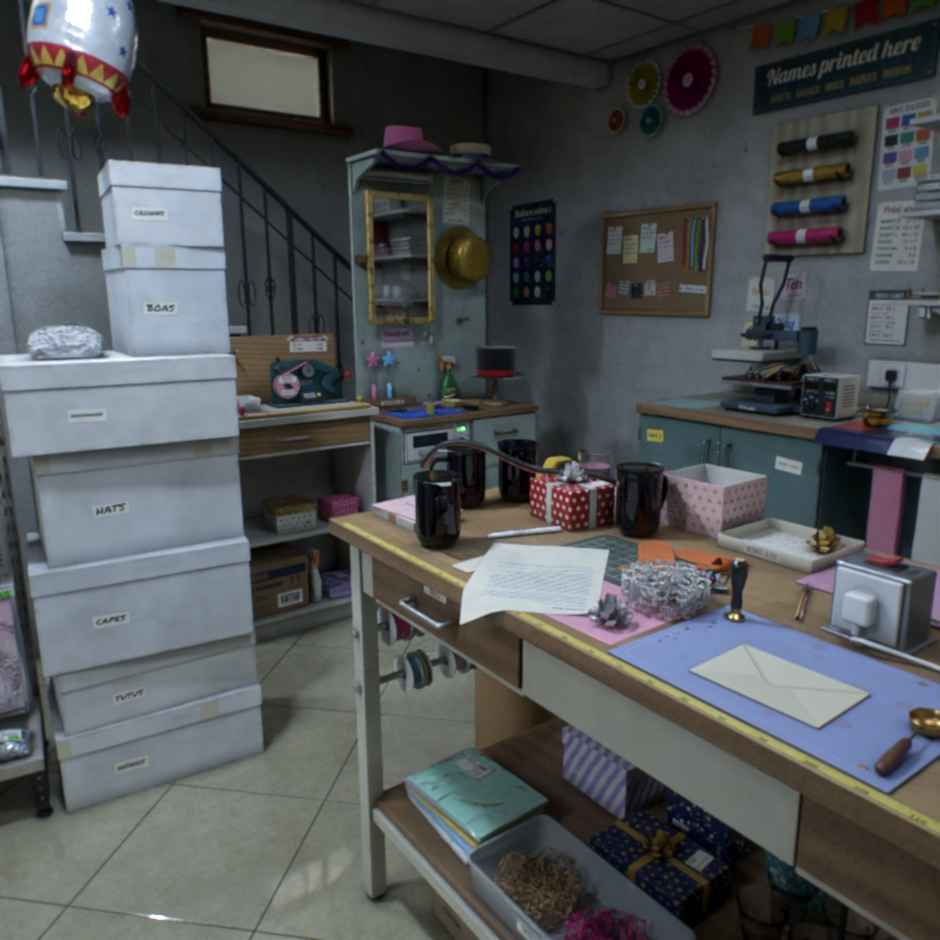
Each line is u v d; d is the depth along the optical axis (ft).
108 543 6.575
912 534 9.720
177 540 6.886
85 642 6.534
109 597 6.563
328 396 10.928
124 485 6.561
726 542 4.545
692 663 3.122
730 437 9.551
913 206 9.401
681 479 4.881
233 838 6.433
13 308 8.901
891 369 9.731
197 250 6.723
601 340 13.943
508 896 4.470
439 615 4.397
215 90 12.920
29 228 8.857
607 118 13.012
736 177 11.306
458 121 15.401
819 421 8.990
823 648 3.246
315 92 13.910
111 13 6.322
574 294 14.350
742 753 2.655
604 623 3.514
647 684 2.986
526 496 5.527
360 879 5.973
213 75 12.861
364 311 11.262
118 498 6.554
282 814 6.726
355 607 5.286
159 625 6.816
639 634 3.417
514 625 3.642
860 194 9.847
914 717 2.674
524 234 15.263
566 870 4.800
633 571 3.743
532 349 15.525
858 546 4.377
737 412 9.700
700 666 3.074
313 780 7.194
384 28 10.519
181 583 6.843
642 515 4.679
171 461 6.735
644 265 12.879
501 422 11.481
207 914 5.645
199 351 6.895
